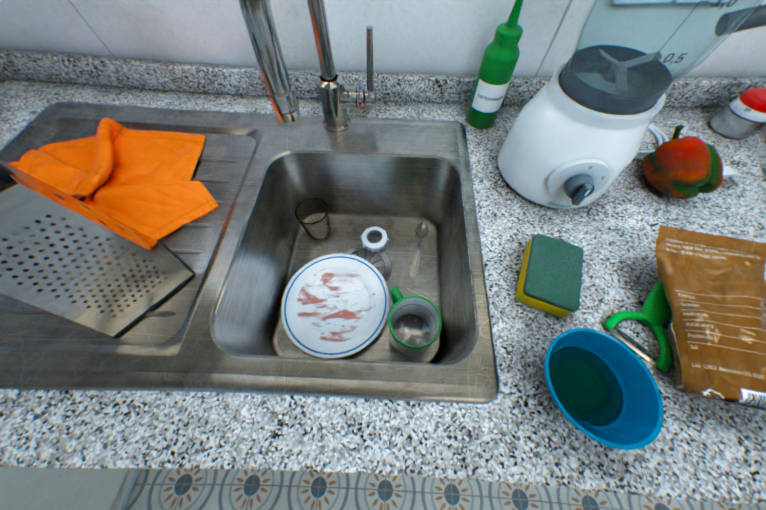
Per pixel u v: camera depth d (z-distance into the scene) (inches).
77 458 11.52
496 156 20.07
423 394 12.49
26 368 13.00
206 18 19.39
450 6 18.13
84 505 30.28
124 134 20.64
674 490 11.23
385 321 20.15
